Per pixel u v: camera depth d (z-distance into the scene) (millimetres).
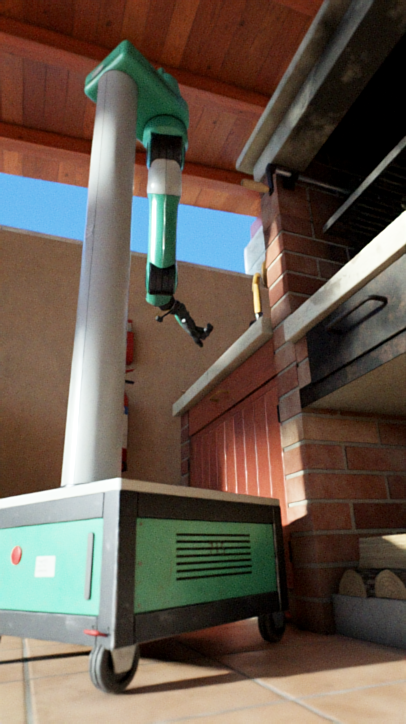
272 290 1489
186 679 721
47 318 2351
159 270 1462
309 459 1201
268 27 2405
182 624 759
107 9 2238
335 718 533
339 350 1098
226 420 1732
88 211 1185
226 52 2501
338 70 1285
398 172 1908
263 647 940
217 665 803
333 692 628
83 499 778
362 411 1314
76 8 2219
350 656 833
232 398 1701
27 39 2212
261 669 765
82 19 2266
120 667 660
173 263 1486
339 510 1178
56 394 2228
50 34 2281
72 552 764
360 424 1307
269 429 1409
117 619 664
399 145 1158
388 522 1221
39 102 2647
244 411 1591
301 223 1521
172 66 2539
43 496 852
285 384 1341
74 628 705
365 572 1019
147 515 761
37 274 2419
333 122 1440
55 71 2490
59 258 2501
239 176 3329
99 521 744
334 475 1211
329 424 1266
